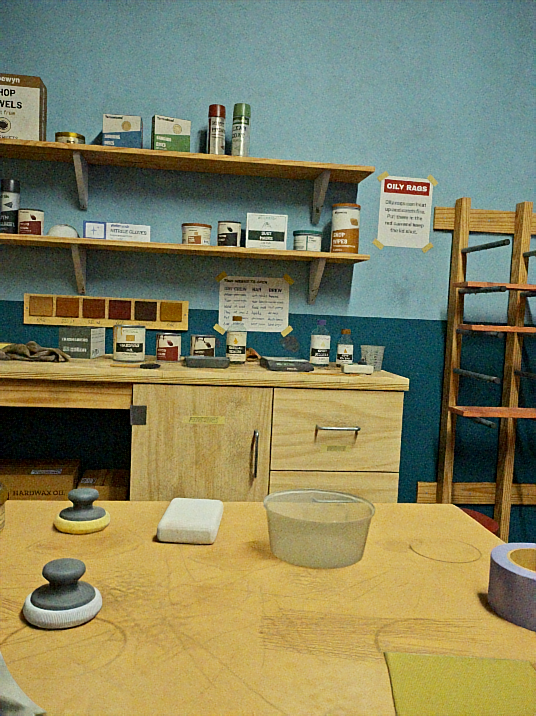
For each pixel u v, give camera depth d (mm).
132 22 2470
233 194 2567
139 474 2019
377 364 2694
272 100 2557
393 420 2106
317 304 2643
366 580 688
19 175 2464
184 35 2497
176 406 2016
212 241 2571
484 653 550
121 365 2039
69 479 2268
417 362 2714
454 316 2627
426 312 2702
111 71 2475
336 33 2567
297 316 2637
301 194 2600
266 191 2582
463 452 2771
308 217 2610
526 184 2711
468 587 682
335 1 2557
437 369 2727
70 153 2327
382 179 2632
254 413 2048
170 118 2357
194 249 2334
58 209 2491
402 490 2751
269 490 2074
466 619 610
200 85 2519
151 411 2008
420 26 2605
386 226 2651
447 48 2626
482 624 601
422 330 2706
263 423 2054
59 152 2320
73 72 2458
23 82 2275
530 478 2818
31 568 680
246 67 2535
